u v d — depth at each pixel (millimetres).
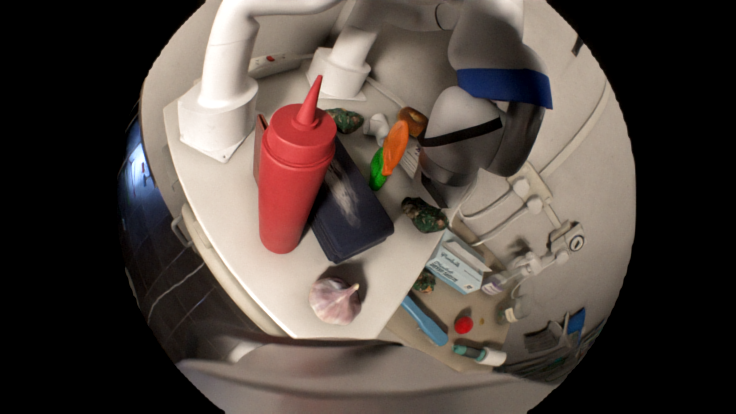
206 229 212
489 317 551
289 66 449
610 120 219
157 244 738
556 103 365
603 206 359
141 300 363
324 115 144
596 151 325
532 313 734
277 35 447
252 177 281
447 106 202
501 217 644
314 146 126
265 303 206
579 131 342
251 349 785
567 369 572
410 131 483
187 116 204
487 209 662
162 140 331
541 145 458
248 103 255
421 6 327
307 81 464
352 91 467
